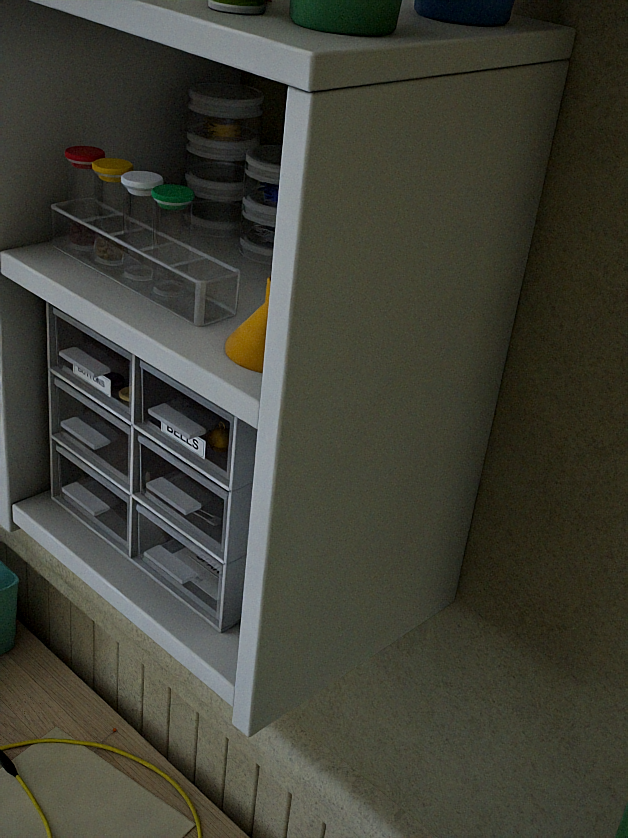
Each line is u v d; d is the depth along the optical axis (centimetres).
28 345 70.1
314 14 46.3
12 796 101.2
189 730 106.5
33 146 64.2
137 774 105.2
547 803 73.9
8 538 120.0
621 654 65.5
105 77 65.8
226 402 53.7
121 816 100.5
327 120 44.5
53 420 72.5
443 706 78.5
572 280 60.1
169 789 104.0
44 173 65.5
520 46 52.3
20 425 72.5
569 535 65.6
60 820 99.4
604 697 67.5
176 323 58.9
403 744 83.2
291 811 97.6
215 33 45.9
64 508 74.7
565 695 69.7
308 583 59.0
